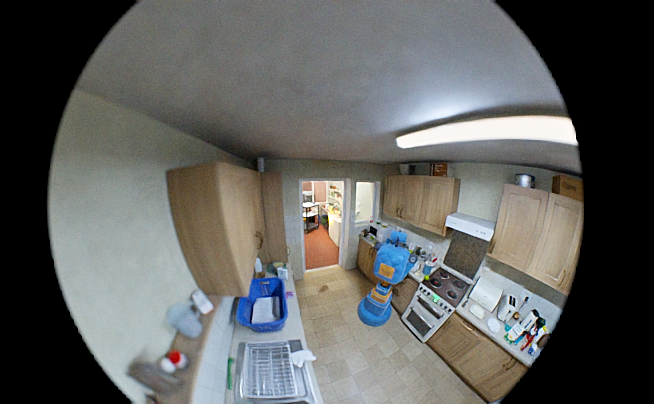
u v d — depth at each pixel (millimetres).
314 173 2157
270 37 123
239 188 694
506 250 332
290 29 111
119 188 114
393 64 179
